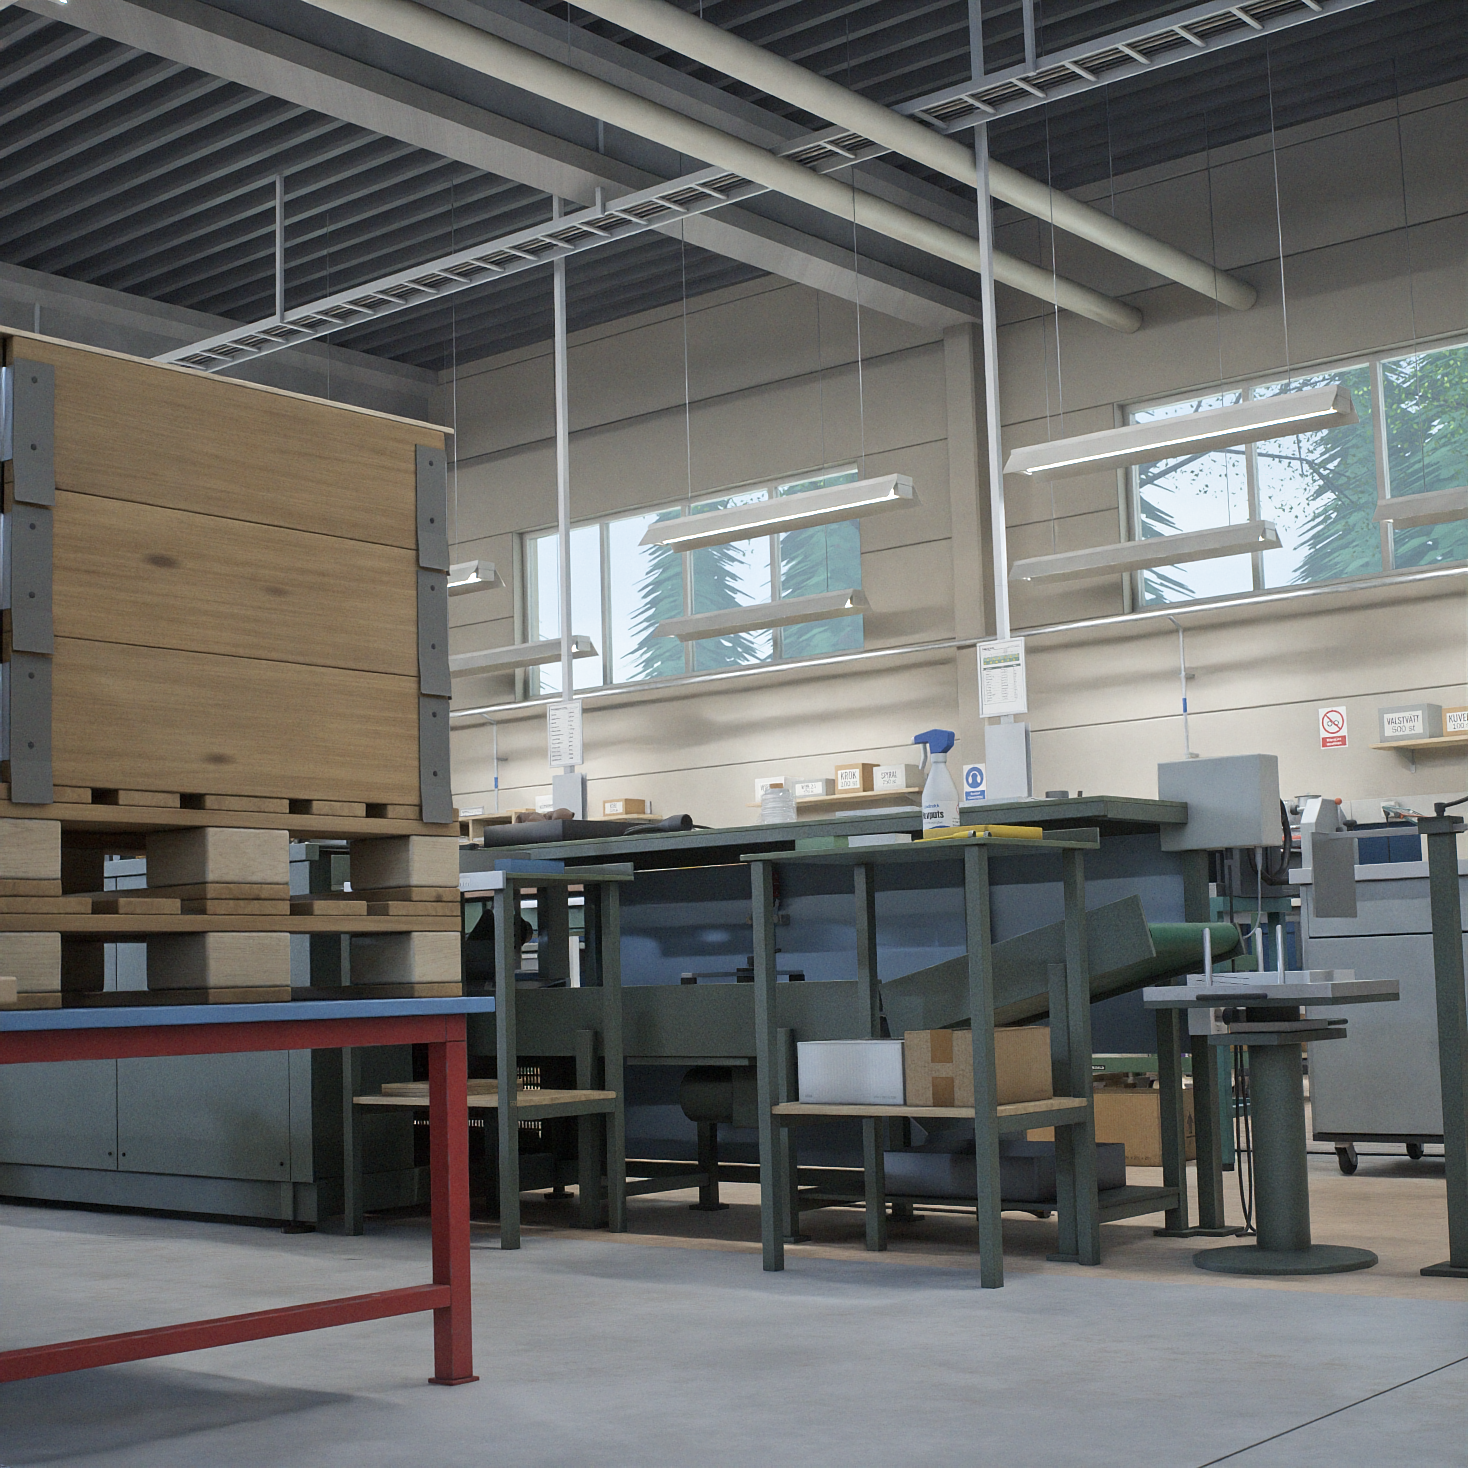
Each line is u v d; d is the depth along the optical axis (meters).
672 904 5.595
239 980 3.011
